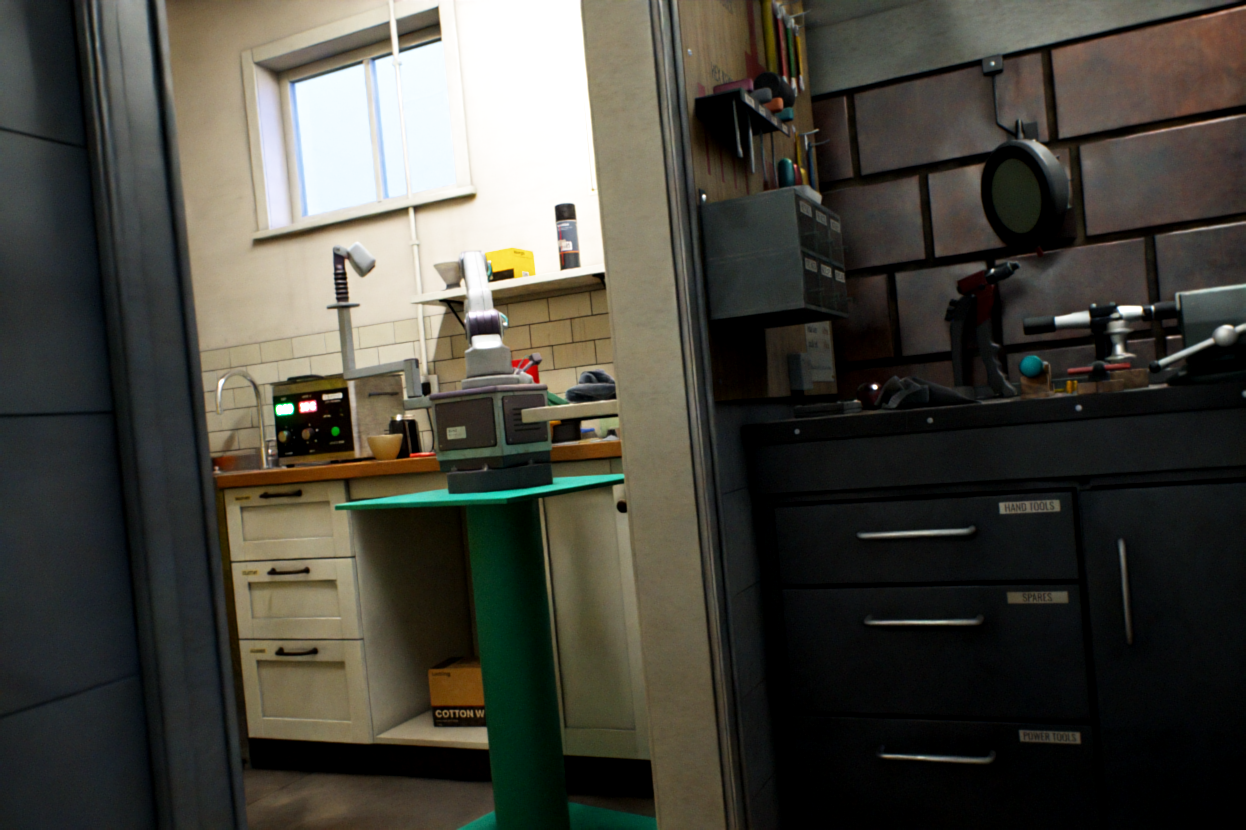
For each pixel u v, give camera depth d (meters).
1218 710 1.476
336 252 2.486
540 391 2.214
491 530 2.162
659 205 1.515
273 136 3.773
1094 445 1.524
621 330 1.552
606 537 2.594
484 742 2.802
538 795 2.174
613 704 2.612
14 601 0.574
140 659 0.644
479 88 3.337
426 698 3.187
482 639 2.197
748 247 1.549
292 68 3.790
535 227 3.279
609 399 1.735
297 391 3.244
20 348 0.587
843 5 2.300
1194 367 1.531
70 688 0.600
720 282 1.570
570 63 3.196
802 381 1.954
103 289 0.636
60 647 0.596
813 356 2.141
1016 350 2.188
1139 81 2.056
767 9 1.897
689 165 1.549
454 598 3.363
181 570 0.659
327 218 3.585
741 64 1.844
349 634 2.944
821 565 1.707
